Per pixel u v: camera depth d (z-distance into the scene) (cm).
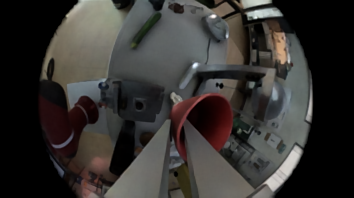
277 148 55.2
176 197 231.1
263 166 67.0
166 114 38.3
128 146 27.3
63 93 7.6
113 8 41.0
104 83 16.0
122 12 51.6
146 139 32.0
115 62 24.3
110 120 29.8
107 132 41.4
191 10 24.7
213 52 36.5
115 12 46.8
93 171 99.6
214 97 10.6
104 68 73.6
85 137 80.6
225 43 37.2
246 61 156.3
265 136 102.1
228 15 45.9
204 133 15.6
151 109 21.4
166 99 36.1
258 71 11.2
